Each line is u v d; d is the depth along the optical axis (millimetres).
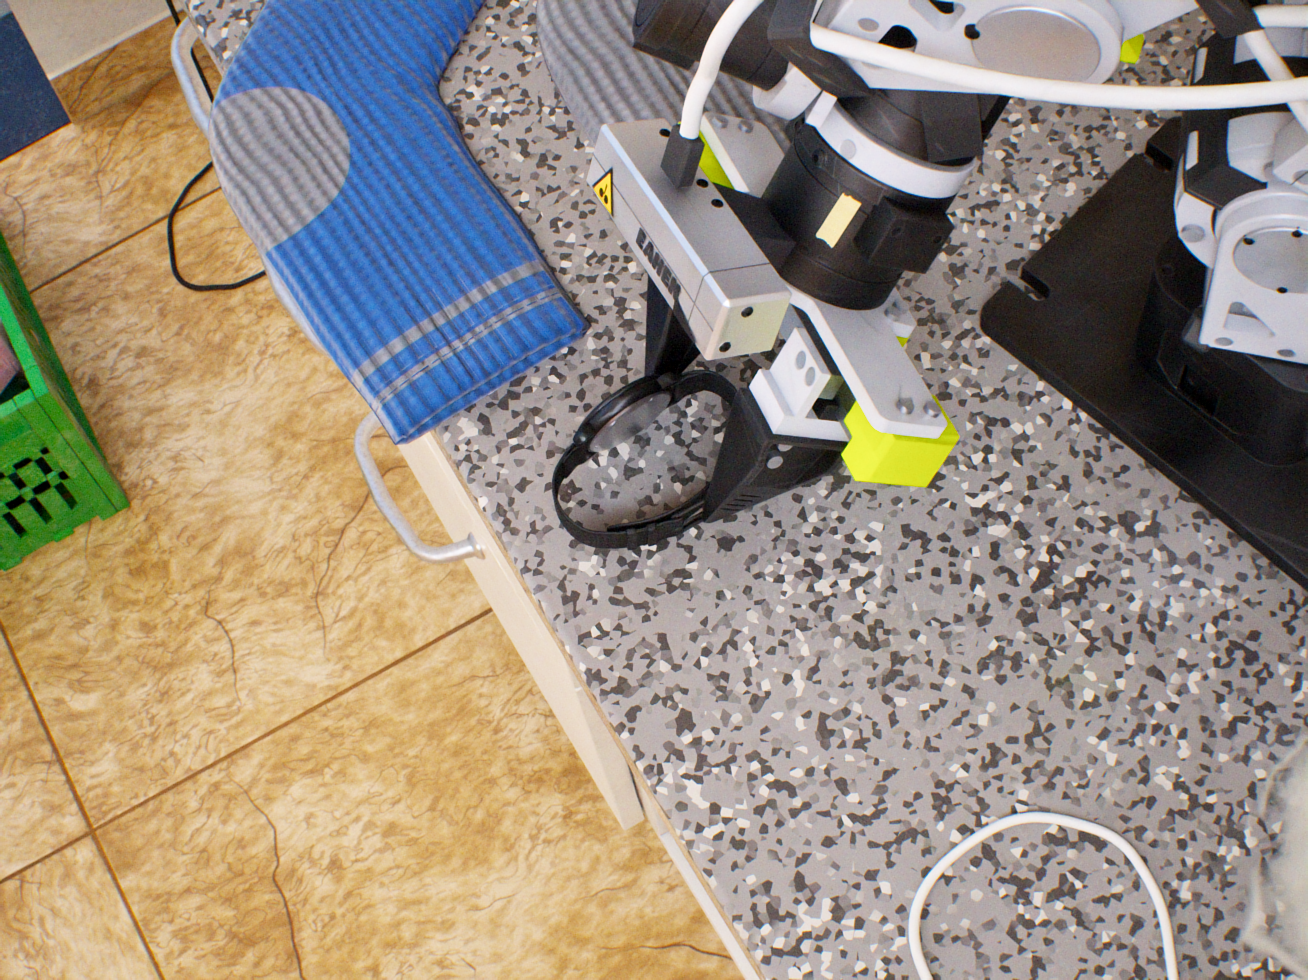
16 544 1743
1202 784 668
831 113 628
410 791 1639
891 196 629
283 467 1780
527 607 1225
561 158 804
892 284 664
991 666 695
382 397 755
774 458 665
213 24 854
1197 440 714
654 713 699
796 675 700
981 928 655
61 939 1608
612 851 1601
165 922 1608
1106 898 655
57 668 1716
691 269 615
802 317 662
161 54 1958
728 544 724
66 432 1638
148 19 1922
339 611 1715
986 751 682
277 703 1683
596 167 658
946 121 601
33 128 1978
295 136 807
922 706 691
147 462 1796
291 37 831
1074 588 704
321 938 1591
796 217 647
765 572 718
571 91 809
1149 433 717
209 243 1893
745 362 756
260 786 1652
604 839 1606
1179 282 678
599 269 780
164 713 1689
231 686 1694
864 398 627
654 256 633
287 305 1113
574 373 761
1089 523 714
